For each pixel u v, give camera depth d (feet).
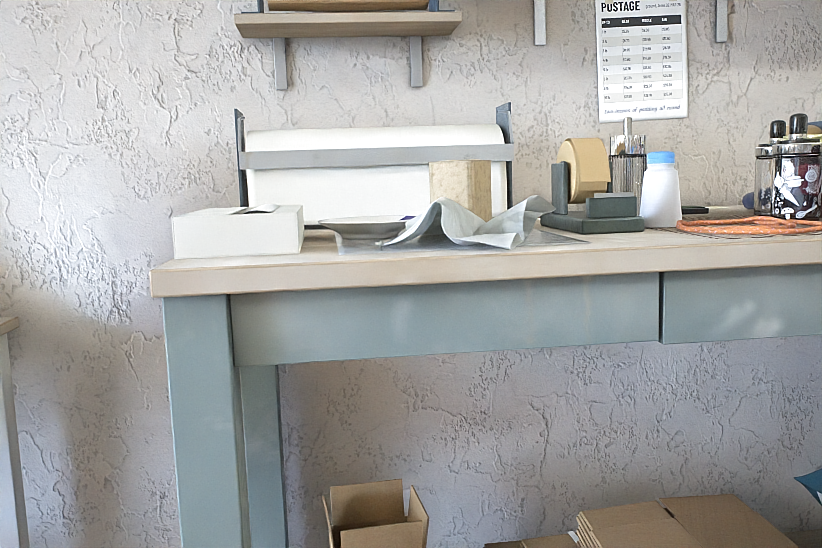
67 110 4.717
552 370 5.325
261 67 4.823
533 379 5.317
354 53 4.881
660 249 2.709
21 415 4.925
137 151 4.799
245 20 4.336
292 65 4.844
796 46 5.232
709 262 2.738
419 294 2.758
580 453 5.433
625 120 3.858
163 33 4.726
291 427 5.152
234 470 2.710
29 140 4.713
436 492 5.340
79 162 4.765
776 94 5.260
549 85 5.060
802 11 5.204
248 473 4.802
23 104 4.681
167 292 2.520
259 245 2.867
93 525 5.076
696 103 5.199
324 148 4.207
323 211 4.194
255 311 2.694
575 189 3.550
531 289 2.807
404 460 5.280
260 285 2.554
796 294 2.938
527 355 5.289
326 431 5.186
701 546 3.911
